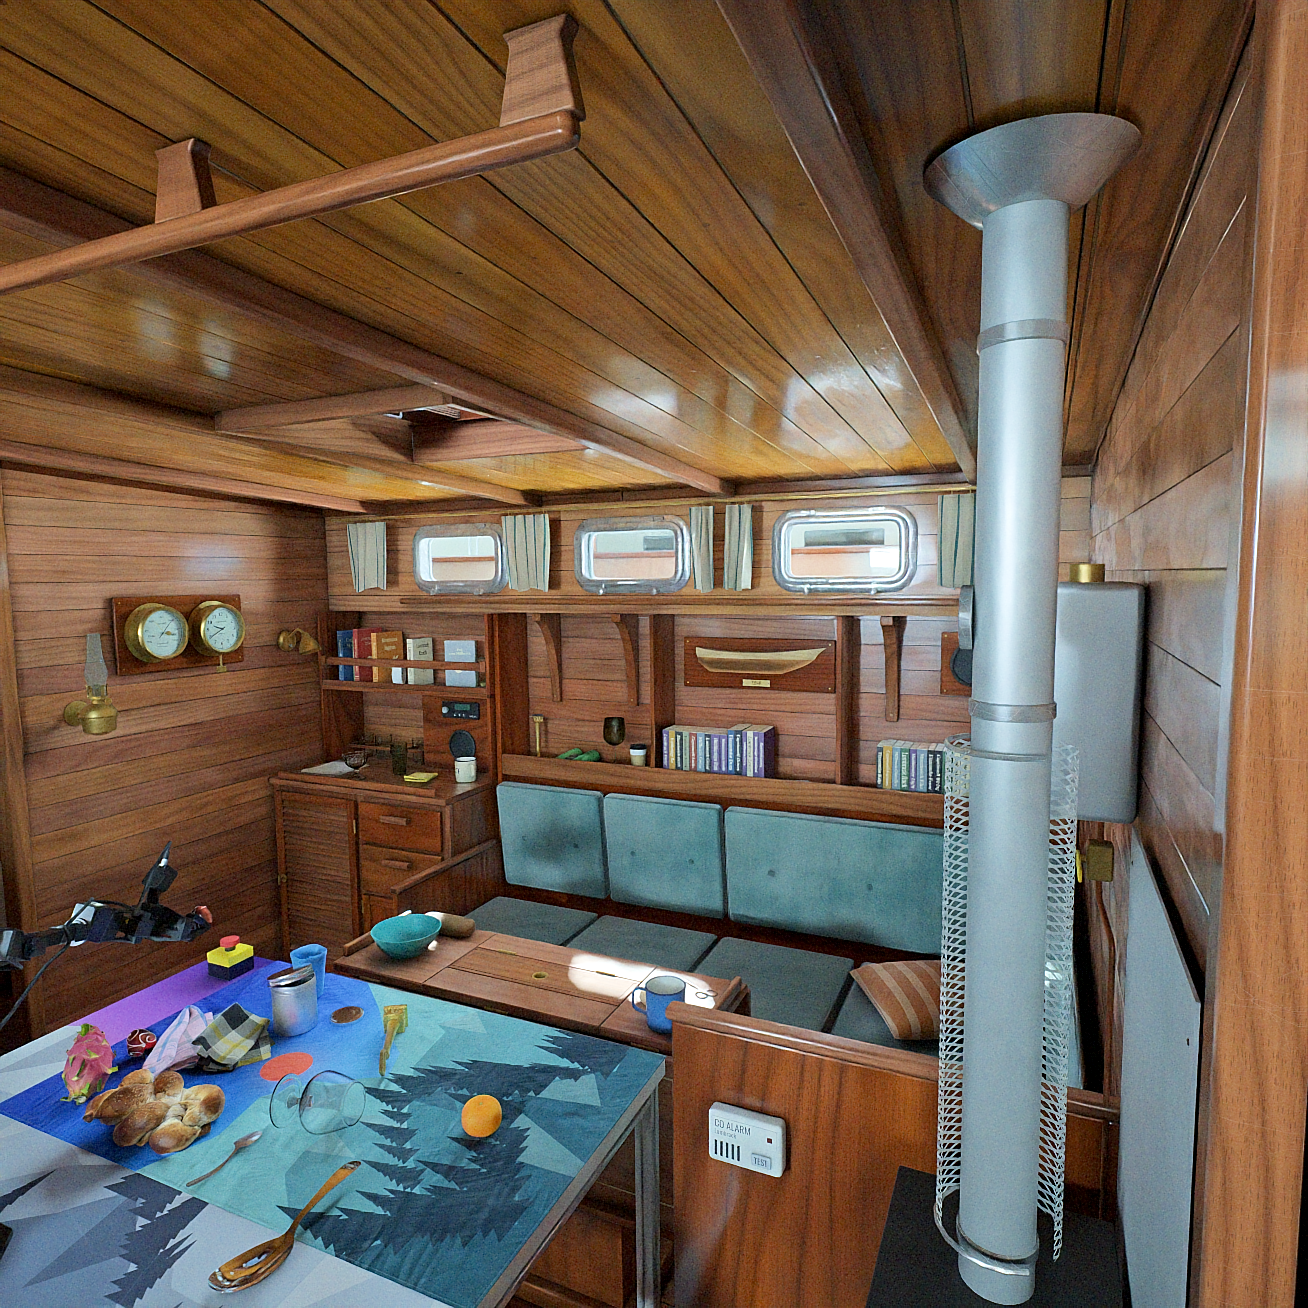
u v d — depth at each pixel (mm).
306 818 3398
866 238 893
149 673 2984
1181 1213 644
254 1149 1328
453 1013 1736
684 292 1163
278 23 637
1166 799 881
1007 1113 874
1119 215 930
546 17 629
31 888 2640
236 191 894
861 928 2780
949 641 2706
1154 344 1093
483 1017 1718
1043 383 805
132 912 1576
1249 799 536
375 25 638
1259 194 513
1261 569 523
